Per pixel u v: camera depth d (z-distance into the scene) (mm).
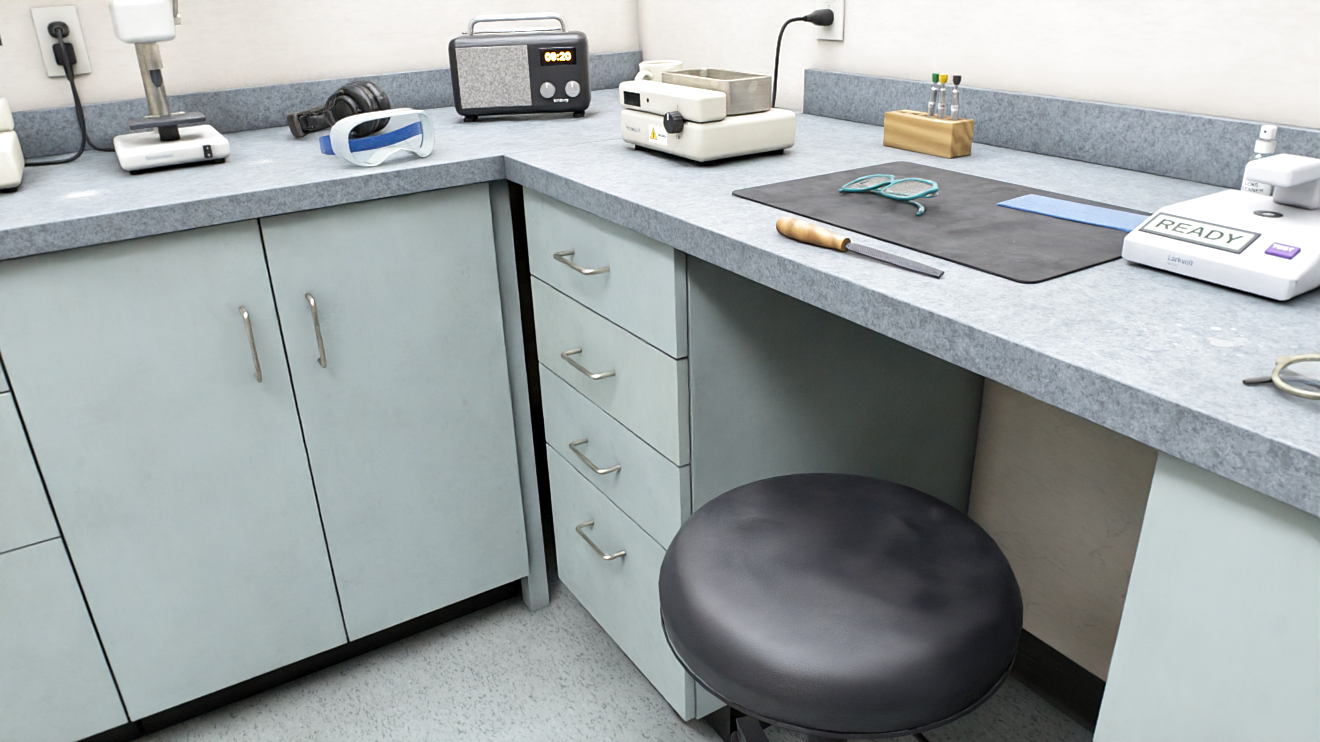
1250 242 748
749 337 1190
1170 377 600
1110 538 1360
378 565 1556
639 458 1298
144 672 1396
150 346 1250
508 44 1665
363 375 1430
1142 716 667
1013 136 1316
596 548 1431
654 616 1386
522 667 1653
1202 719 624
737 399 1215
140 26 1332
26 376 1179
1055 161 1239
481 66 1676
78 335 1197
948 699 803
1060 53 1241
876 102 1529
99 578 1314
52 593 1285
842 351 1292
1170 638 632
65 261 1161
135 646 1375
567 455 1533
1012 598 882
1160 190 1073
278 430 1386
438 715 1550
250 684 1593
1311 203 802
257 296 1305
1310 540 533
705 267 1114
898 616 845
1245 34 1033
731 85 1264
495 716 1545
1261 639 574
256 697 1599
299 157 1459
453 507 1597
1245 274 730
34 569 1261
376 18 1828
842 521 991
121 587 1335
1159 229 803
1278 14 998
